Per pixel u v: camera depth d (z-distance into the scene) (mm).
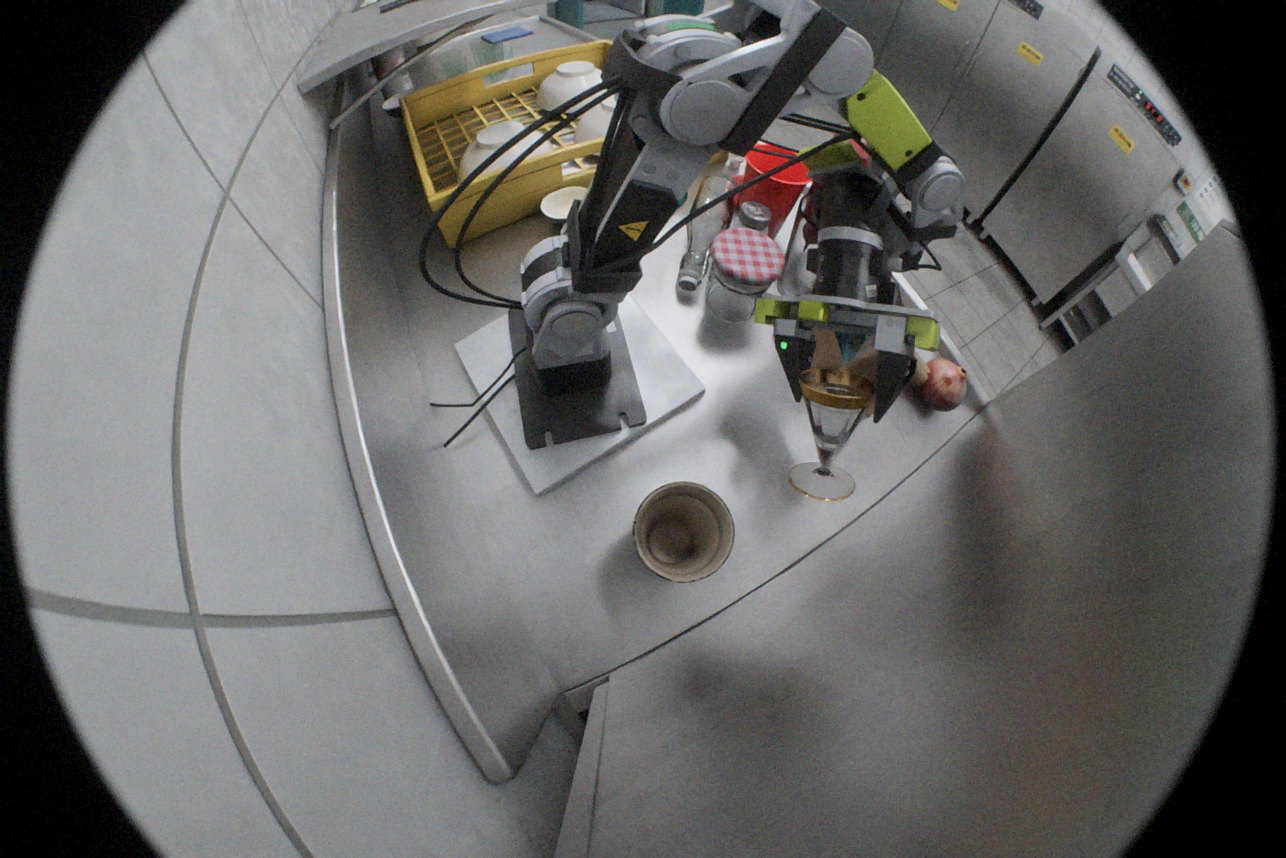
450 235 503
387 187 583
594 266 271
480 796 156
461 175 535
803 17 103
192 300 101
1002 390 1526
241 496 114
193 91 62
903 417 476
